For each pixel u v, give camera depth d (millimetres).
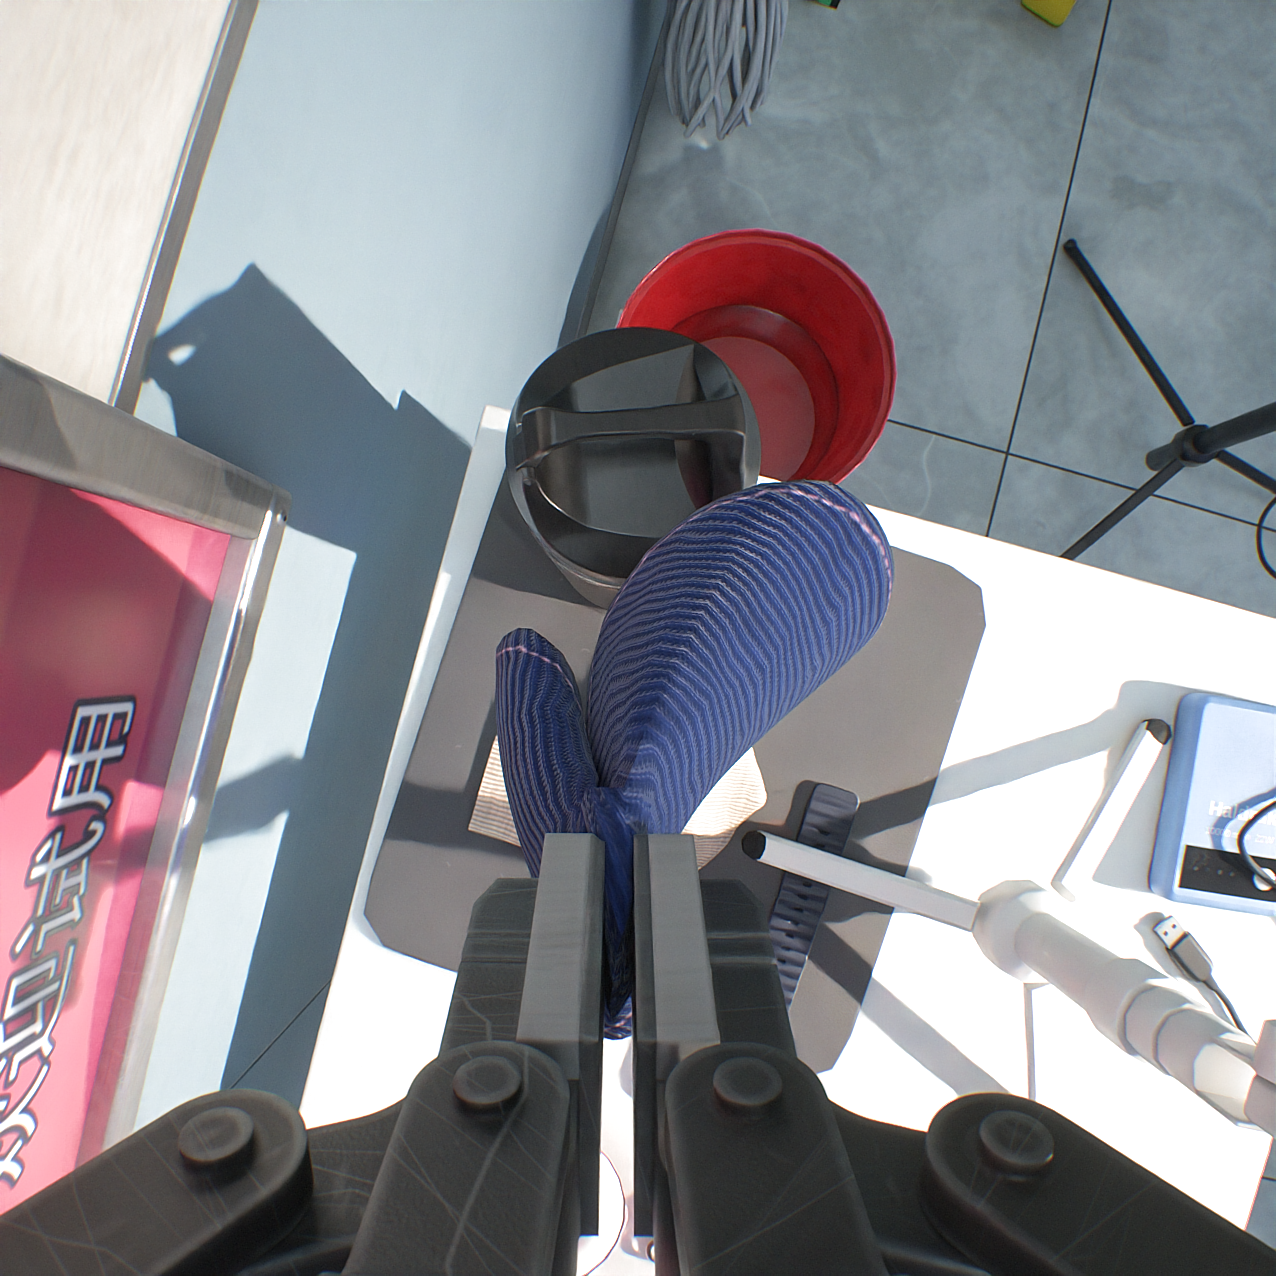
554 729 146
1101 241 1268
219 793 437
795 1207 66
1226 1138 521
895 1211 72
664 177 1272
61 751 287
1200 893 502
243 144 306
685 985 90
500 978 97
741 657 141
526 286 816
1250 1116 274
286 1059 689
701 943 96
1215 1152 521
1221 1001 521
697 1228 65
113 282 262
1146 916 522
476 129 552
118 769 325
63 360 250
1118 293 1267
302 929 643
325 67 346
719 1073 76
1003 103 1270
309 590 487
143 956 365
